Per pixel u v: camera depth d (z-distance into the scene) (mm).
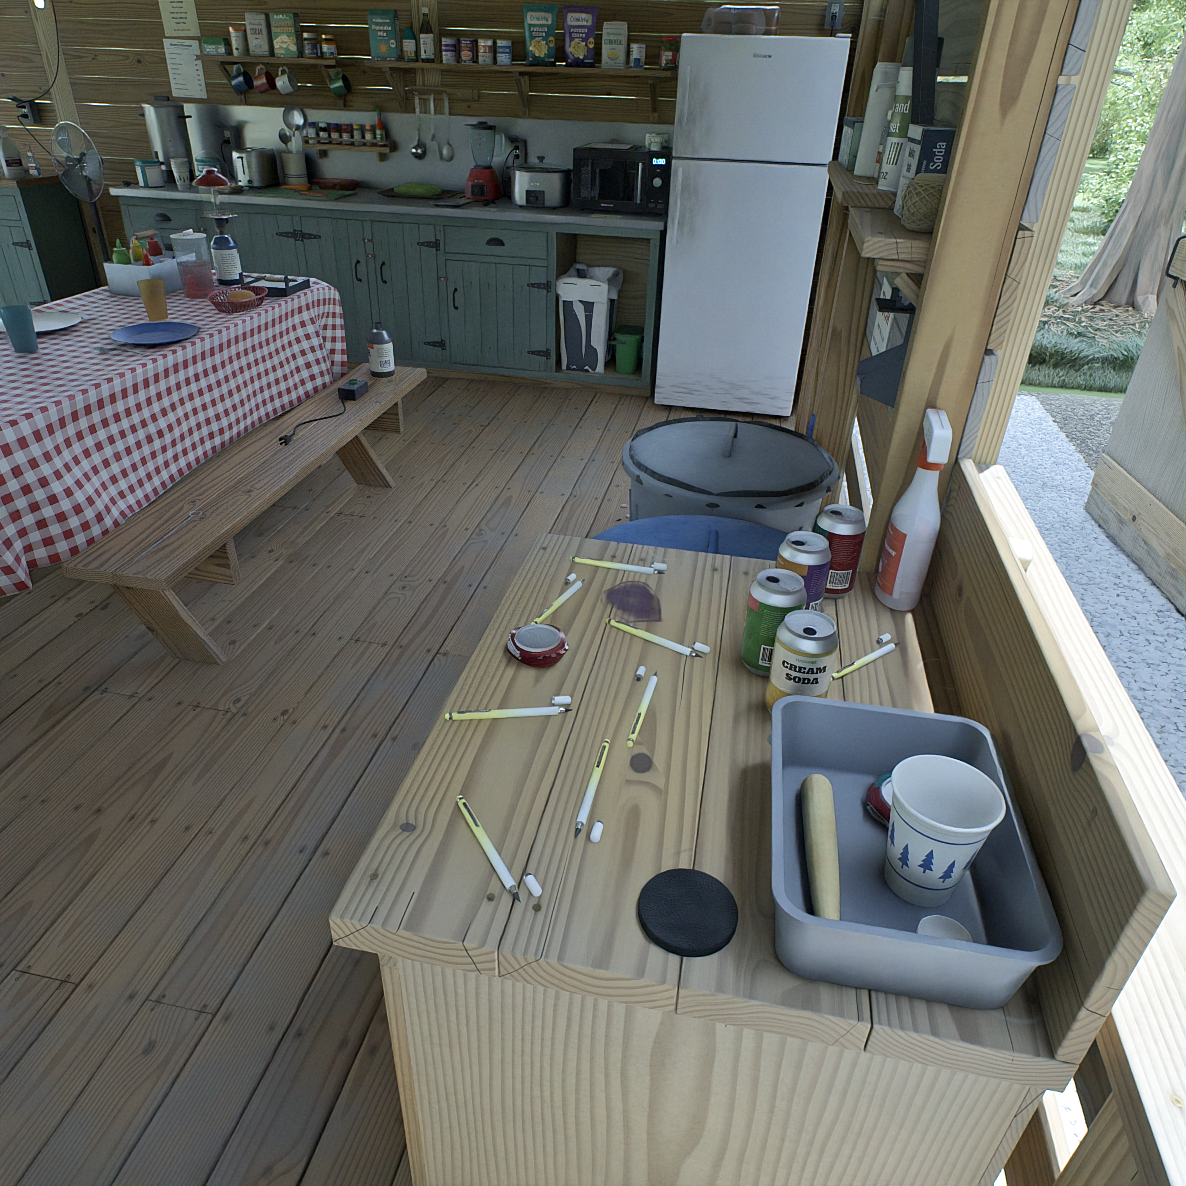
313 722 2343
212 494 2526
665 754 921
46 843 1957
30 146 5298
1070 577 3176
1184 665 2711
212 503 2476
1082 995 613
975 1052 656
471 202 4617
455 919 735
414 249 4562
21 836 1973
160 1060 1543
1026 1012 677
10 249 5158
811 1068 739
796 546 1083
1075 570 3210
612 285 4560
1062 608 1125
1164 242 6673
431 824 826
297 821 2037
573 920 738
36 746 2229
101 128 5156
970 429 1144
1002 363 1457
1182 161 6423
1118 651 2762
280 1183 1379
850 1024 669
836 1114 766
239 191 4647
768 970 702
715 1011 694
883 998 684
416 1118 919
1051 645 779
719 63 3730
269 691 2453
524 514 3475
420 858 790
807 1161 813
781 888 667
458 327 4730
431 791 864
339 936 745
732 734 952
